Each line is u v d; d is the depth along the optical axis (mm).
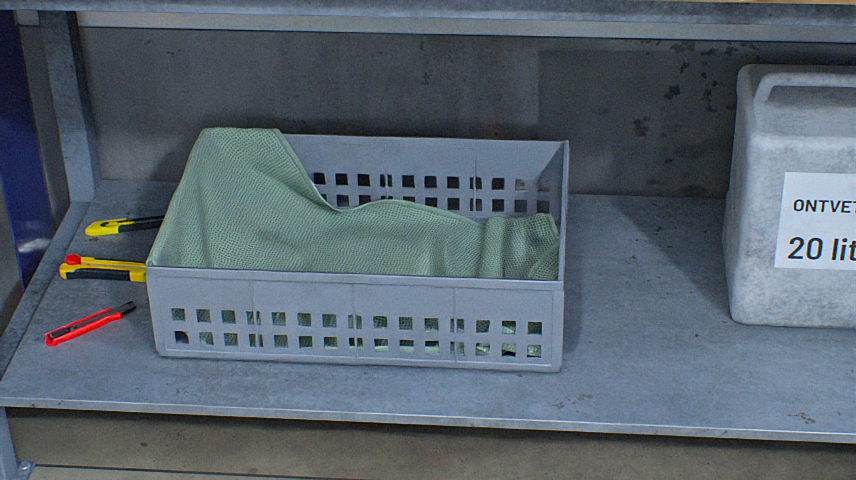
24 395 2312
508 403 2271
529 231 2602
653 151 2740
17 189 2741
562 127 2737
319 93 2738
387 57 2687
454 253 2550
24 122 2765
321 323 2308
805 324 2395
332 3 1899
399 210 2652
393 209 2652
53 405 2309
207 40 2702
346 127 2771
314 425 2515
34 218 2832
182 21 2684
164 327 2340
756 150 2240
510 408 2262
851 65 2615
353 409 2268
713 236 2619
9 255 2722
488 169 2596
